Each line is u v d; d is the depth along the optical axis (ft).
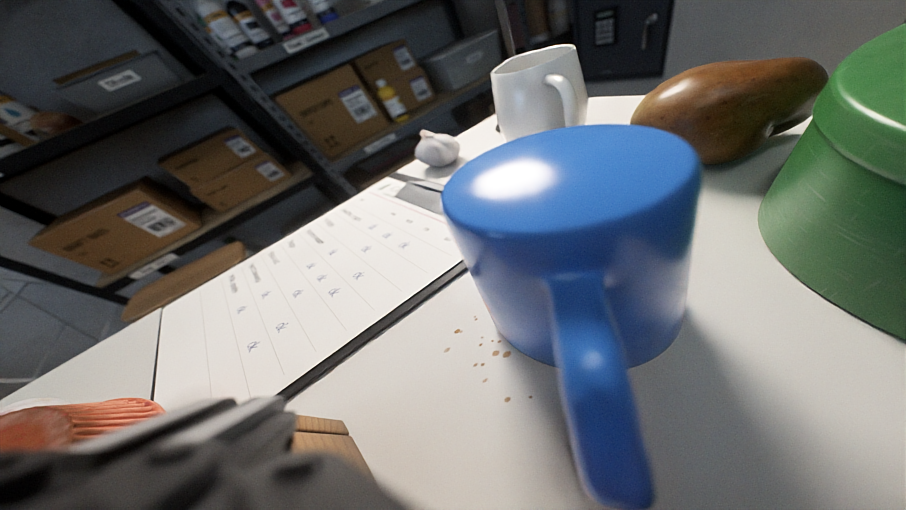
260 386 0.605
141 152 3.780
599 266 0.234
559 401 0.422
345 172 5.138
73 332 4.386
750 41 3.077
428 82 4.356
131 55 3.070
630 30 3.939
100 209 2.986
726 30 3.128
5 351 4.073
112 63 3.026
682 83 0.584
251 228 4.991
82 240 3.028
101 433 0.441
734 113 0.539
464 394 0.473
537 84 0.752
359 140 4.069
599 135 0.294
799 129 0.670
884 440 0.301
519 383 0.458
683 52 3.511
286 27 3.443
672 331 0.380
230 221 3.485
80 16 3.015
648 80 4.328
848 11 2.548
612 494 0.191
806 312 0.405
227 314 0.843
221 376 0.663
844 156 0.329
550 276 0.248
